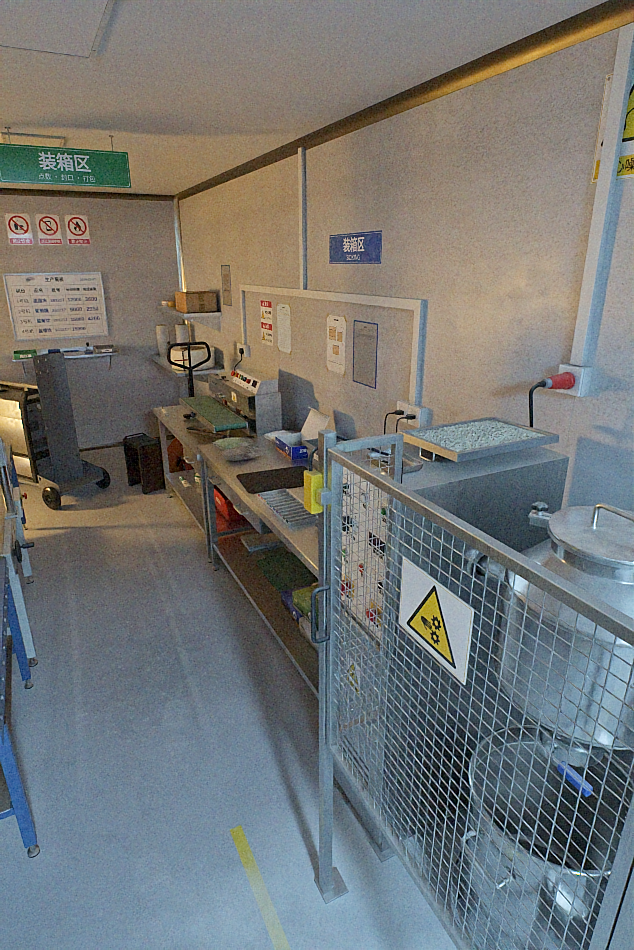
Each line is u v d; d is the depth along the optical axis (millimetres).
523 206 1761
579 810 1563
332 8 1416
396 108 2228
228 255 4299
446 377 2231
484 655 1641
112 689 2478
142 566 3490
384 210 2419
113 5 1383
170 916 1608
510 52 1685
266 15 1455
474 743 1766
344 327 2888
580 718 1071
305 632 2478
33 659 2629
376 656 1518
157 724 2289
